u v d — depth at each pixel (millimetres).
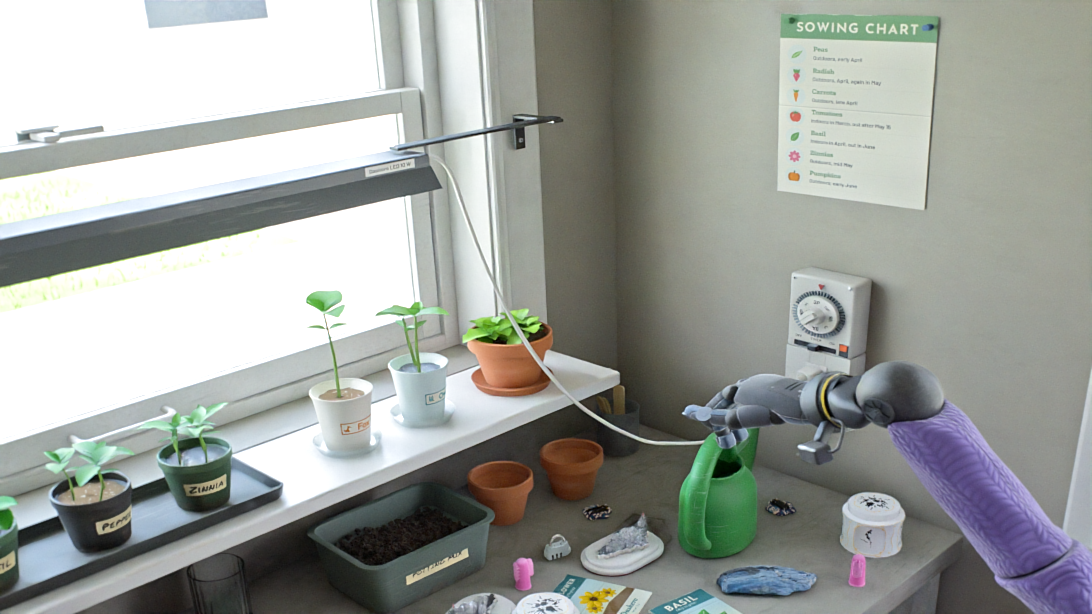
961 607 1644
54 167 1299
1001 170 1388
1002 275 1433
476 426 1519
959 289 1479
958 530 1604
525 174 1665
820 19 1484
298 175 1286
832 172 1547
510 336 1600
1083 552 967
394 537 1520
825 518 1630
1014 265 1417
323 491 1359
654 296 1853
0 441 1352
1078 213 1342
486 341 1603
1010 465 1514
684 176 1727
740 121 1625
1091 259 1350
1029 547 962
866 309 1571
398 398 1525
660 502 1687
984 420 1518
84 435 1416
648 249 1828
